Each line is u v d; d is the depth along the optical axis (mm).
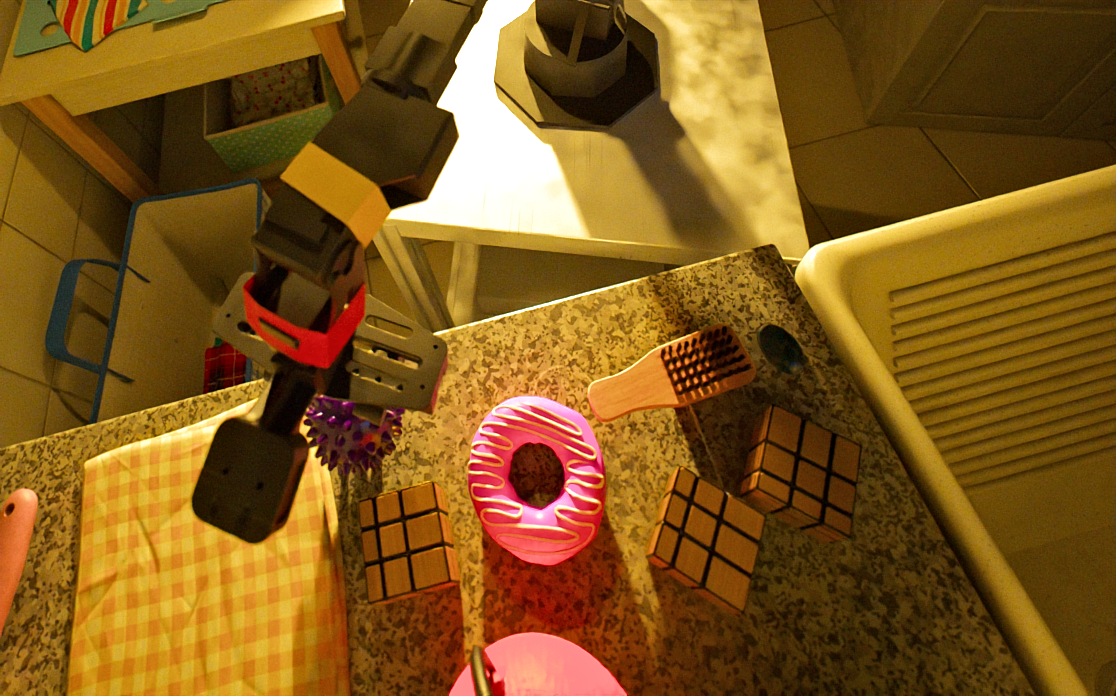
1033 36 1275
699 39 872
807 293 589
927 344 612
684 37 877
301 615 477
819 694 420
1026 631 425
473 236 773
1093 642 614
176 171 1551
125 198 1461
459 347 584
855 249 589
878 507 474
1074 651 612
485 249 1263
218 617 484
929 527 463
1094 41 1258
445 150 386
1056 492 673
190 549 513
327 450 499
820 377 530
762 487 447
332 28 1139
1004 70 1358
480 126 834
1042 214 587
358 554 500
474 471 497
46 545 532
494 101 856
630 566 473
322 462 508
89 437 580
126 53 1095
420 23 431
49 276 1137
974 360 614
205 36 1093
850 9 1689
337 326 359
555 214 745
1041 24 1249
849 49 1687
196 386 1370
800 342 548
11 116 1146
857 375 540
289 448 343
